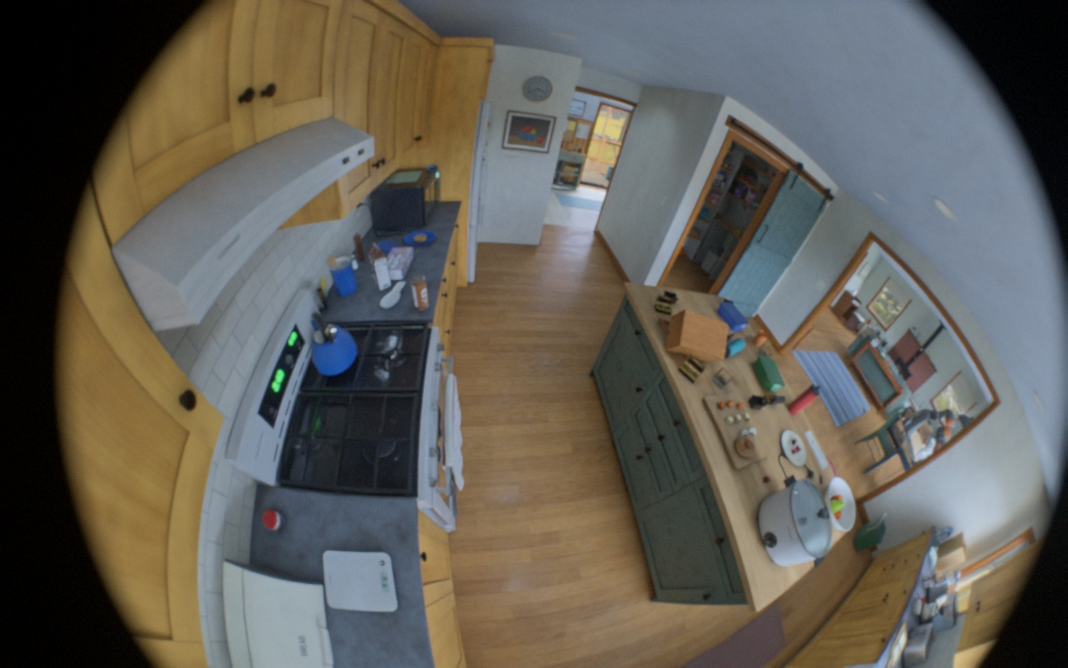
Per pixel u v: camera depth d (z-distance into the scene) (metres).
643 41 0.953
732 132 1.711
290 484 0.605
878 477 2.358
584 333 2.697
